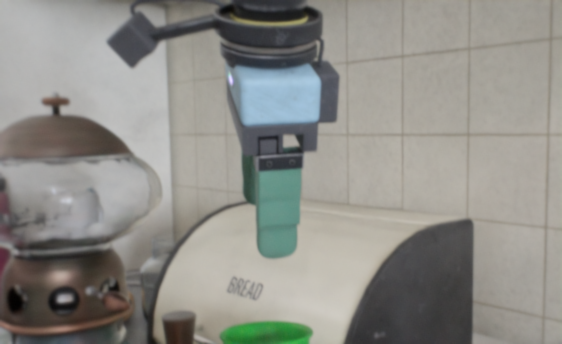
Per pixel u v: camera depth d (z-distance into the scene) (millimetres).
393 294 641
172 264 848
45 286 470
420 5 832
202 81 1228
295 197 415
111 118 1249
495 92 762
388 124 890
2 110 1109
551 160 716
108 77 1239
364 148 927
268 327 600
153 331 840
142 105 1293
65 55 1178
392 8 867
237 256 778
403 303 654
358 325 604
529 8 721
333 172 979
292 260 718
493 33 757
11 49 1113
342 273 660
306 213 836
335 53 955
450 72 806
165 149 1337
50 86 1163
